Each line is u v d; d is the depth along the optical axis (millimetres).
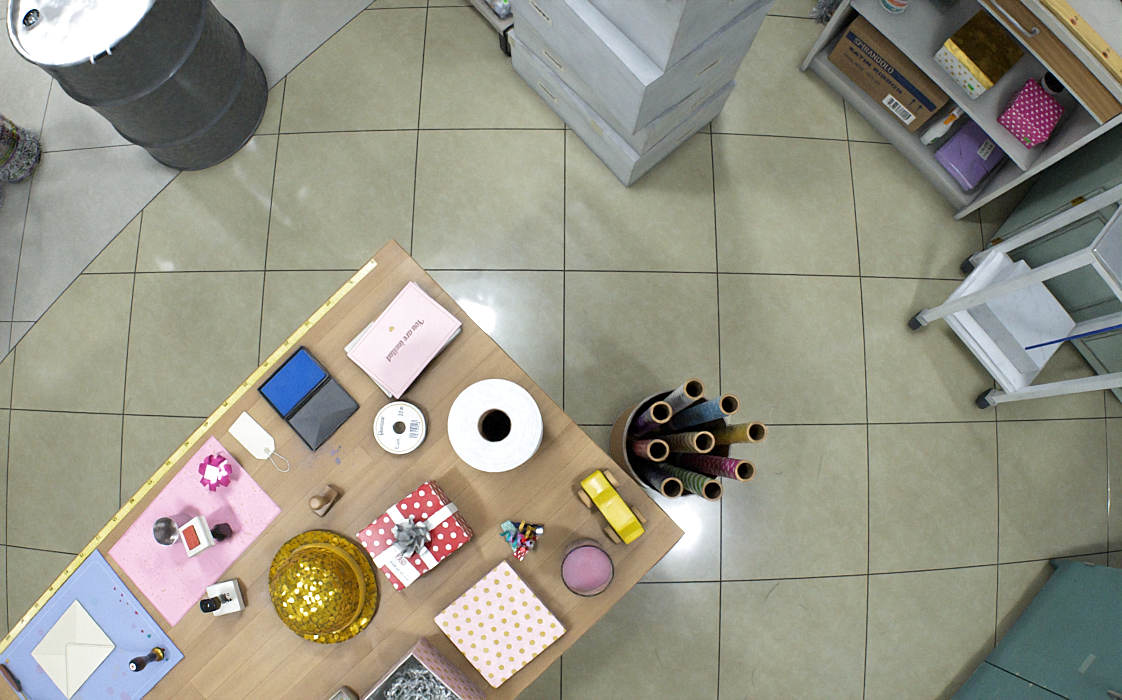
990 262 1964
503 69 2263
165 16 1582
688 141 2234
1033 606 1923
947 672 2007
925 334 2155
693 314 2156
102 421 2093
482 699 1115
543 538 1186
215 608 1081
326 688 1146
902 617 2032
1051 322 1838
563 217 2194
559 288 2164
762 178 2219
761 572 2052
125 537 1175
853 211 2208
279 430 1206
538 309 2154
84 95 1668
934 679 2004
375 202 2197
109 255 2168
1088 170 1739
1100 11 1351
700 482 1419
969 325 1937
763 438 1400
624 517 1132
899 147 2225
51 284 2153
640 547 1185
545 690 1999
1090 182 1655
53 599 1153
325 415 1208
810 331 2153
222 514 1185
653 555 1184
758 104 2255
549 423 1213
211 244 2175
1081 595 1770
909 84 1983
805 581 2048
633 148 1991
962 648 2017
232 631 1156
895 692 1999
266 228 2183
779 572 2052
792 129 2244
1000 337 1887
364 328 1232
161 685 1139
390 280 1244
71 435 2085
